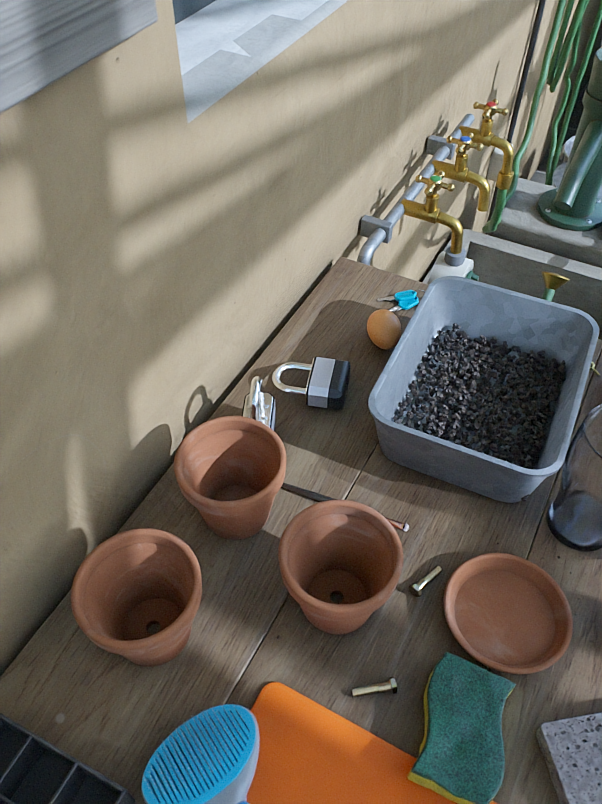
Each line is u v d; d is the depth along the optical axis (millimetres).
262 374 883
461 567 680
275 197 807
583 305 1682
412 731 601
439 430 790
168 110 573
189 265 693
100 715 611
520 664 632
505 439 782
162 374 725
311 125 823
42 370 552
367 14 853
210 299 758
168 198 619
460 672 609
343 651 648
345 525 652
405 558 711
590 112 1508
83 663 641
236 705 577
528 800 566
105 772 581
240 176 718
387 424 719
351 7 815
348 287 996
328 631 649
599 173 1600
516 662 633
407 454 756
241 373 906
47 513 630
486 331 901
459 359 895
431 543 722
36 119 456
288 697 617
